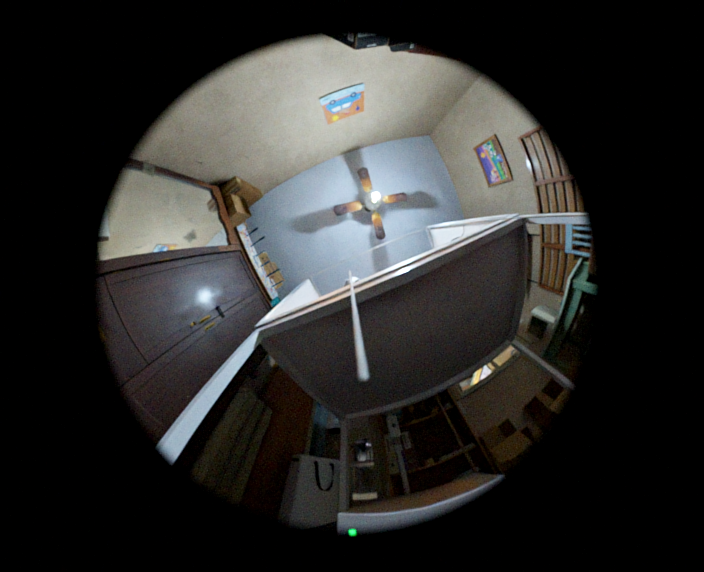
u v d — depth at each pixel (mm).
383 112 903
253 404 574
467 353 573
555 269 571
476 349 570
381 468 601
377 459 692
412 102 740
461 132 927
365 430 3978
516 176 660
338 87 514
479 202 1402
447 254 379
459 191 1668
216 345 636
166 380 260
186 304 530
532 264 893
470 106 539
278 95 440
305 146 1190
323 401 607
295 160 1376
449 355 566
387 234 2016
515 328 504
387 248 2080
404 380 607
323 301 466
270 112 565
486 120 528
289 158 1286
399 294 460
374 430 996
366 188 1547
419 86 504
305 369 571
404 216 1927
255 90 322
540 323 656
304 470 518
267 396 1013
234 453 277
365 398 653
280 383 1272
